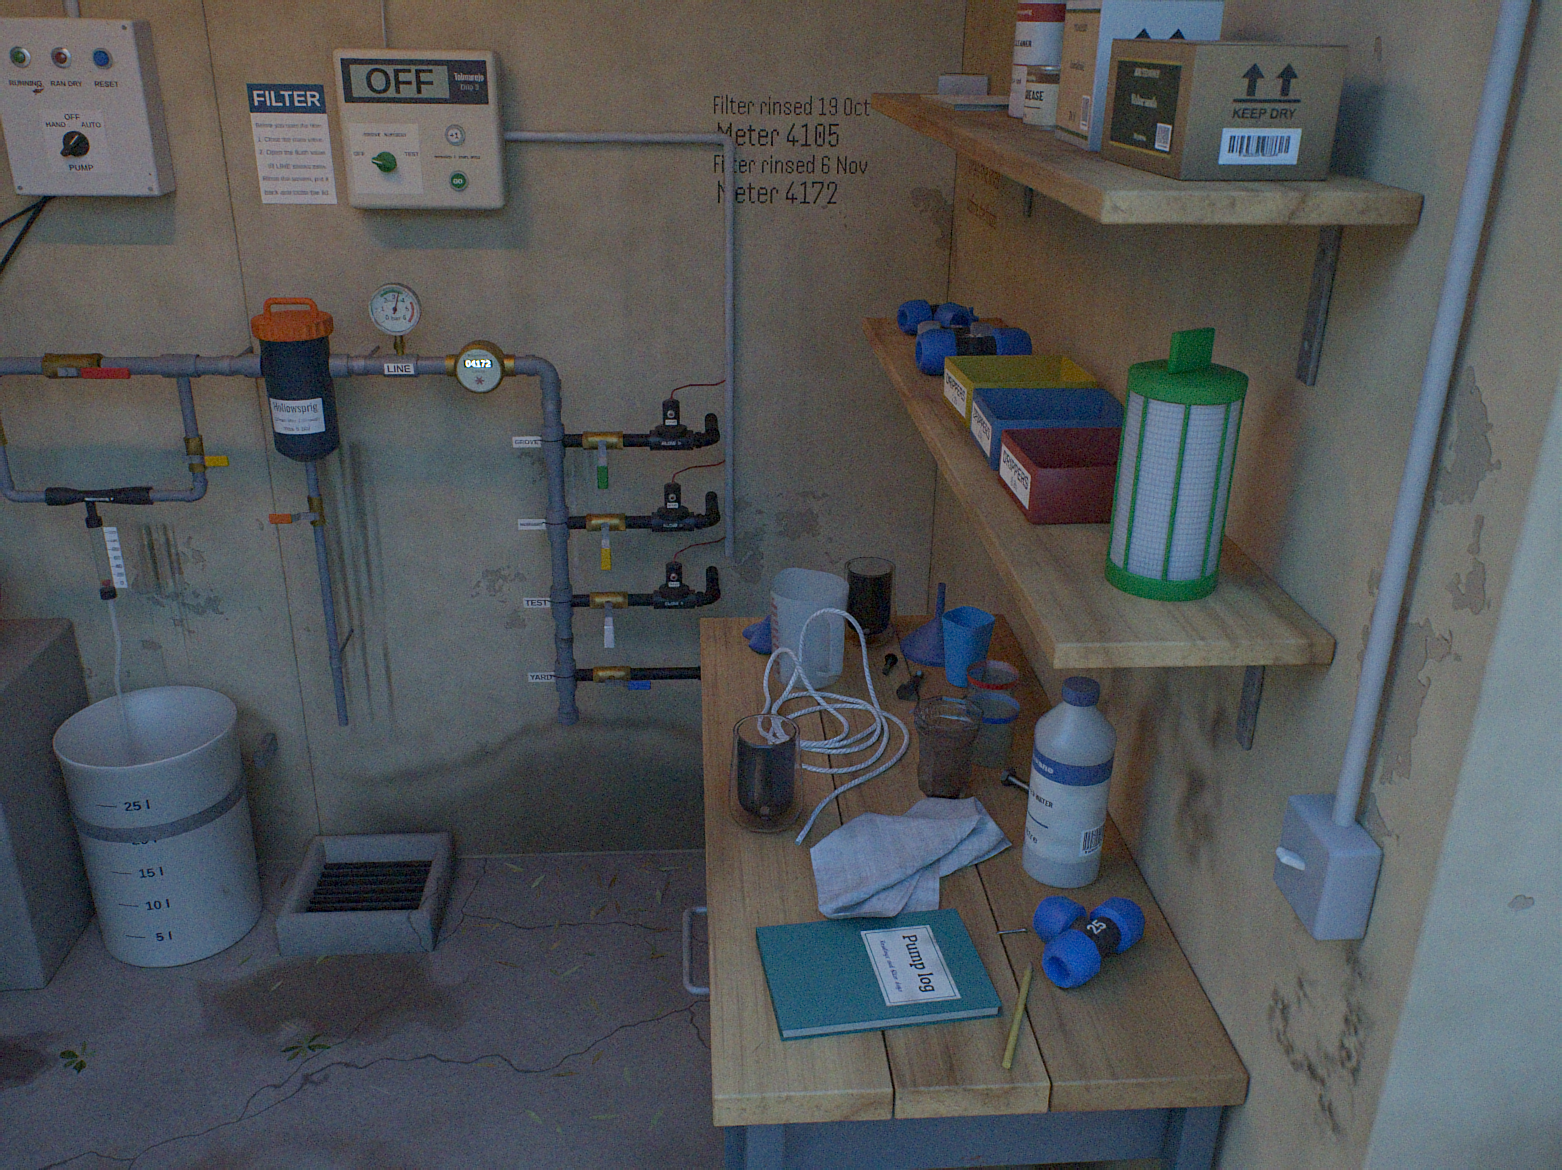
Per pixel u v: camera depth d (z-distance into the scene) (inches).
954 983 50.19
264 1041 94.94
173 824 97.40
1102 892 56.51
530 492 103.23
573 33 90.67
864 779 64.26
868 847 58.18
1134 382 41.15
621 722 111.66
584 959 103.71
